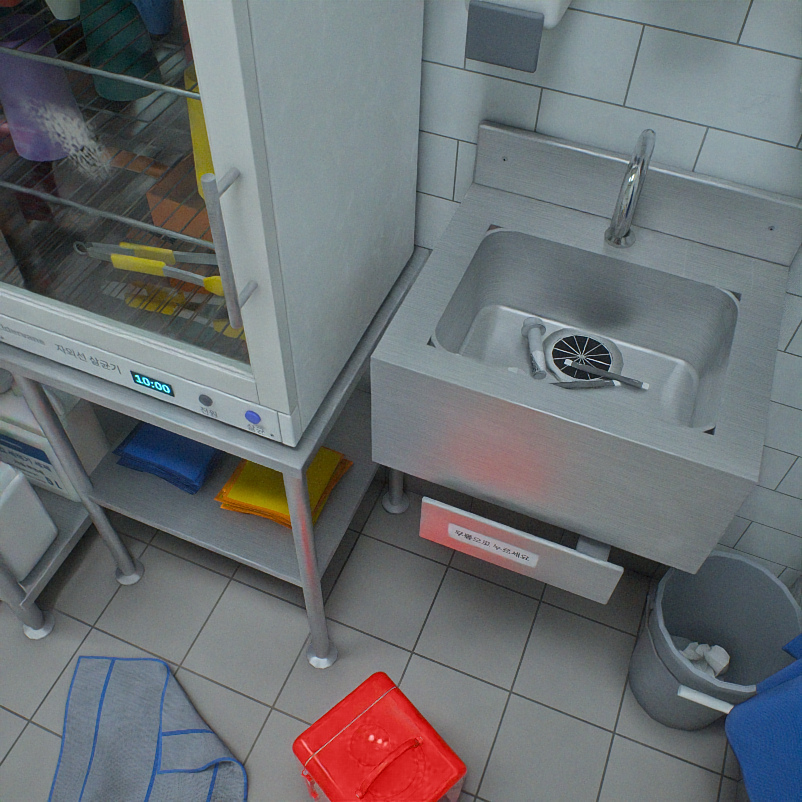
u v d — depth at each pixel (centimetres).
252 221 70.4
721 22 82.4
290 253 77.7
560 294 106.4
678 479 82.6
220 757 137.1
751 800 95.7
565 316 108.7
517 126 100.9
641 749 143.4
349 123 81.2
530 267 105.2
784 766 88.7
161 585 161.9
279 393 89.3
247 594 161.1
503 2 80.5
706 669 147.6
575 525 96.2
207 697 148.0
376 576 164.1
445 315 93.9
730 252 100.2
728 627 146.2
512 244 103.6
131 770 139.0
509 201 105.7
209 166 80.8
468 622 158.2
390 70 87.2
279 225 73.4
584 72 92.3
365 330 109.2
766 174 92.6
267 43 61.1
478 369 87.2
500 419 86.8
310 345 90.9
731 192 94.2
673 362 105.8
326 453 139.6
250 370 90.8
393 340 89.7
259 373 87.9
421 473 101.0
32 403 117.5
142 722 144.5
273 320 79.9
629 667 151.0
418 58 94.5
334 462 138.8
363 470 142.1
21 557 145.5
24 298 96.8
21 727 143.7
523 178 104.3
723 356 93.0
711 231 99.1
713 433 82.9
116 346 95.8
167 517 135.4
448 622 158.2
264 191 68.5
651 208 100.1
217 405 96.7
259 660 152.6
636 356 106.4
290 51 64.9
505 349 106.7
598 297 104.3
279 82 64.9
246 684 149.7
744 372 87.7
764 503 134.6
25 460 152.9
